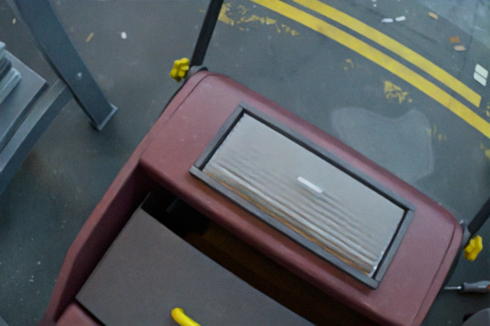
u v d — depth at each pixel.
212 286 0.597
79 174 0.909
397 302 0.498
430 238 0.532
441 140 0.922
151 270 0.608
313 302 0.783
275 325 0.570
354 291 0.509
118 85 1.007
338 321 0.764
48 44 0.633
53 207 0.877
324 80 0.995
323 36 1.055
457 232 0.538
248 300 0.587
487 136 0.925
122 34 1.081
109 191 0.596
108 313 0.579
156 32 1.077
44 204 0.880
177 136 0.608
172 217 0.818
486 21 1.109
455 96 0.976
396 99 0.971
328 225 0.539
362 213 0.532
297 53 1.031
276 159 0.565
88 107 0.868
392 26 1.076
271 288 0.753
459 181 0.877
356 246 0.517
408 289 0.505
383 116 0.951
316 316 0.726
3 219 0.864
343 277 0.518
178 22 1.089
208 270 0.607
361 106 0.963
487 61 1.032
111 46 1.065
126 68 1.029
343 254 0.516
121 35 1.080
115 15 1.117
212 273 0.605
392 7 1.110
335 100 0.971
